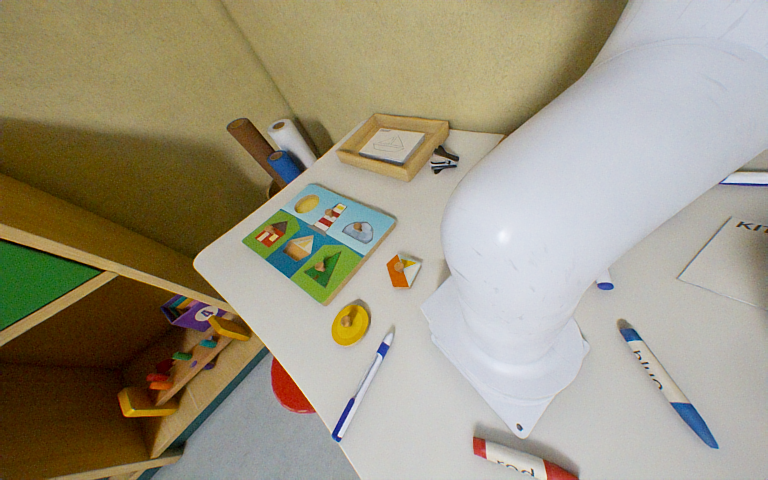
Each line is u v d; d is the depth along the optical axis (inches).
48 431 30.34
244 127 30.89
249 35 36.83
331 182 25.67
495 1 17.59
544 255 3.98
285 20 30.42
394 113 29.37
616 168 3.93
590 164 3.93
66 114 30.98
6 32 28.26
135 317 39.95
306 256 19.49
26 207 24.49
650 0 5.19
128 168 34.57
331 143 44.41
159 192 36.95
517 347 7.56
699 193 4.63
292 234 21.52
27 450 28.34
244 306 18.92
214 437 35.46
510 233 3.95
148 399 33.75
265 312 18.06
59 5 29.31
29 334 34.74
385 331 14.71
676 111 4.15
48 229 22.57
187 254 41.55
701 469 9.78
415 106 26.77
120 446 32.37
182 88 35.31
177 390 34.27
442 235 5.23
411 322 14.58
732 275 12.43
